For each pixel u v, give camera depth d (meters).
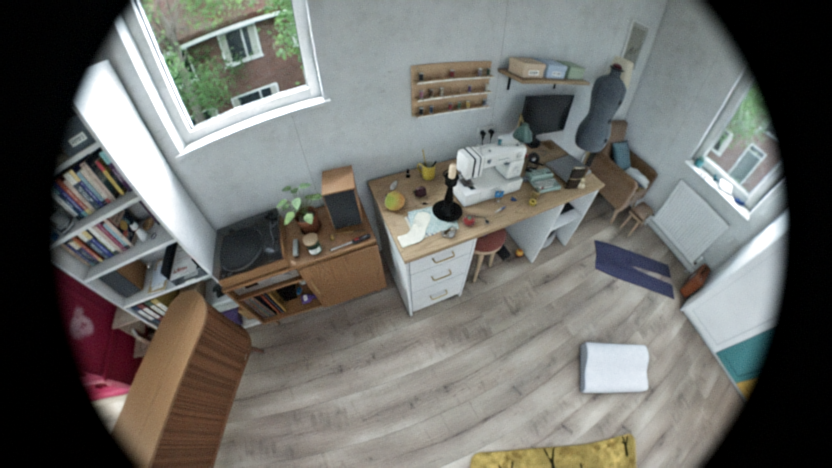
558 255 2.096
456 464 1.137
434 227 1.320
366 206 1.753
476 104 1.432
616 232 2.256
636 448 1.013
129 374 1.083
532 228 1.915
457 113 1.488
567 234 2.079
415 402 1.403
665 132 1.802
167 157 0.889
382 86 1.190
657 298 1.742
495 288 1.917
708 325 1.326
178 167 0.957
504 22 1.110
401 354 1.610
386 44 1.029
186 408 0.804
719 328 1.222
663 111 1.735
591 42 1.355
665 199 2.037
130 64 0.533
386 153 1.510
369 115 1.284
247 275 1.170
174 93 0.791
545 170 1.562
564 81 1.289
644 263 1.988
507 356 1.578
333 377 1.491
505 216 1.369
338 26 0.881
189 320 0.997
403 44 1.058
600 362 1.384
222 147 1.028
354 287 1.613
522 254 2.065
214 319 1.117
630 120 2.154
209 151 1.003
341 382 1.472
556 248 2.145
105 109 0.476
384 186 1.525
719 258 1.520
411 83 1.227
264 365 1.497
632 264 1.982
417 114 1.358
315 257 1.313
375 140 1.414
